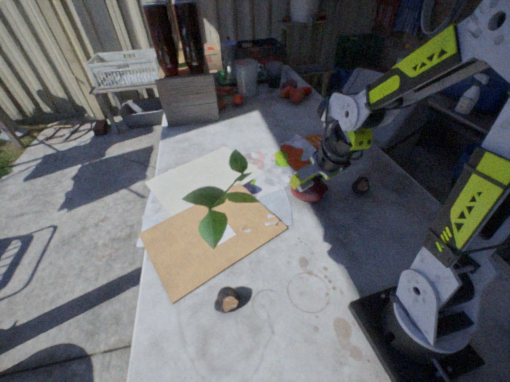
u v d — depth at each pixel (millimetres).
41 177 2046
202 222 255
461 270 290
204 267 504
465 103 1474
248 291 468
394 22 2547
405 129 1051
